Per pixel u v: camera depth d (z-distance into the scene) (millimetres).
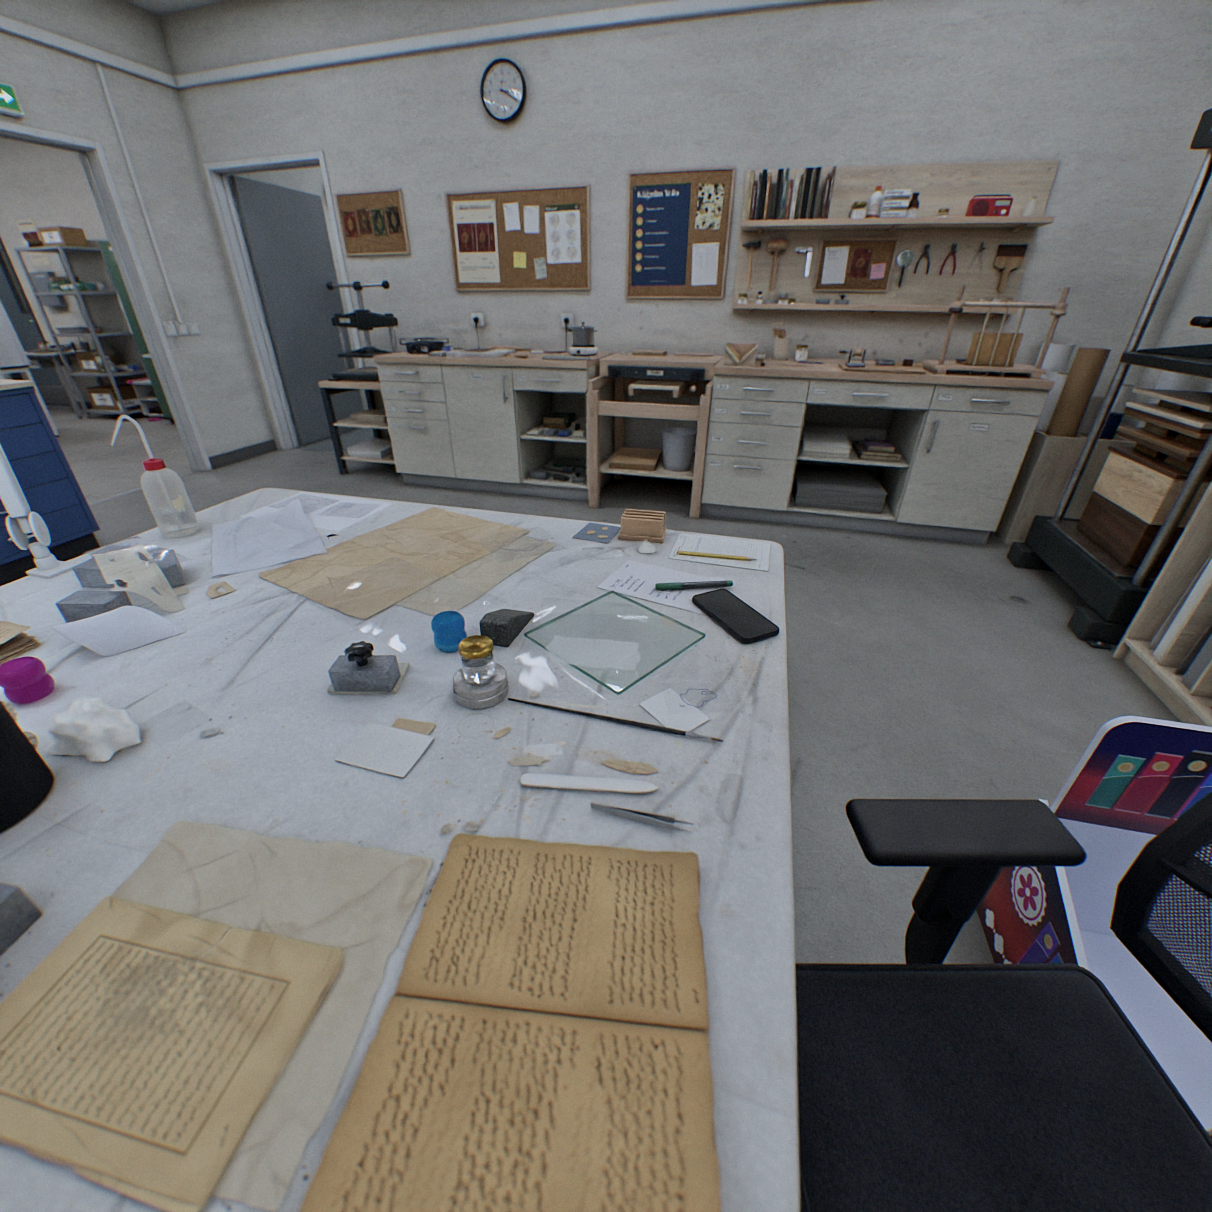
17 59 2861
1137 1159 503
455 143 3381
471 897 452
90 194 5471
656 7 2783
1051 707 1800
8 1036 360
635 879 467
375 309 4056
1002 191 2771
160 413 6280
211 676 731
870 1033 608
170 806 541
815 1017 621
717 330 3486
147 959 407
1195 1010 532
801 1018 620
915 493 2958
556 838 513
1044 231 2811
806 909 1197
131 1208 293
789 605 2410
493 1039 359
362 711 671
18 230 5930
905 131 2778
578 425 3617
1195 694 1694
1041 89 2562
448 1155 304
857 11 2612
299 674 737
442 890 458
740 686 717
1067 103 2559
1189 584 1852
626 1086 336
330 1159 300
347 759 598
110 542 3027
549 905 446
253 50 3430
